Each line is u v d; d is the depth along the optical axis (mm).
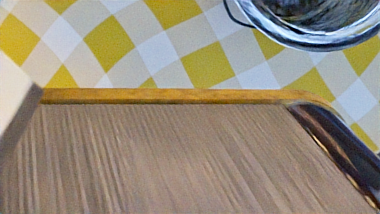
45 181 72
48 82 409
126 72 405
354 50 394
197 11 394
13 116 52
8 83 55
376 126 404
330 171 84
